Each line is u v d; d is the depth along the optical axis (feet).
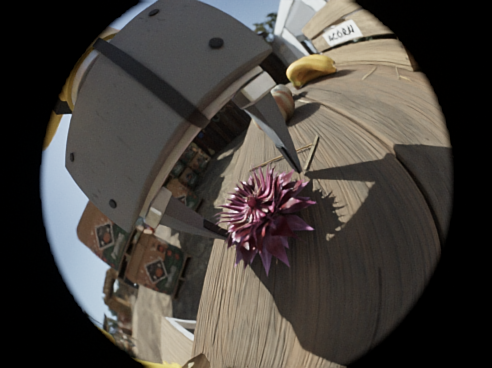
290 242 0.244
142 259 3.729
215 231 0.334
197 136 18.009
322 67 0.564
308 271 0.172
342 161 0.257
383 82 0.176
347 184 0.217
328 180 0.265
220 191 8.853
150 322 3.229
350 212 0.180
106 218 2.908
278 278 0.202
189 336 0.414
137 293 11.189
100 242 2.166
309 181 0.310
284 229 0.212
